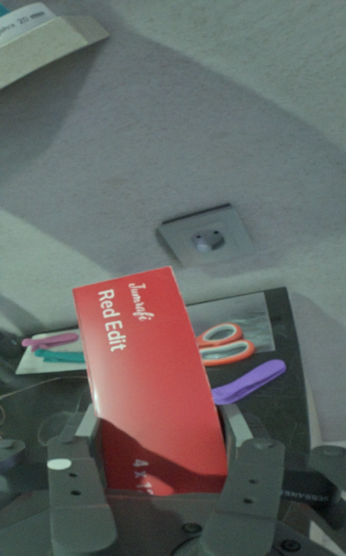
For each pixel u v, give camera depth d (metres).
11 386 0.663
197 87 0.283
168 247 0.483
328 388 0.674
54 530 0.072
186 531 0.076
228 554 0.058
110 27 0.244
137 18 0.228
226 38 0.223
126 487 0.135
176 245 0.452
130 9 0.221
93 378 0.154
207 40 0.231
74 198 0.449
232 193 0.384
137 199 0.428
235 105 0.288
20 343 0.736
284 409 0.370
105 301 0.162
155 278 0.155
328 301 0.483
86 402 0.541
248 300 0.491
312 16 0.193
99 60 0.283
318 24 0.196
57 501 0.086
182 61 0.261
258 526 0.064
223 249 0.436
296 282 0.472
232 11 0.202
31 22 0.177
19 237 0.533
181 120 0.322
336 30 0.196
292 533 0.068
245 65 0.243
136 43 0.255
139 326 0.152
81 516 0.076
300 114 0.270
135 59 0.273
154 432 0.137
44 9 0.174
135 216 0.451
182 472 0.128
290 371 0.393
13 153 0.409
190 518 0.080
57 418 0.552
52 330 0.706
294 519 0.295
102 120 0.346
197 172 0.373
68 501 0.085
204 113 0.307
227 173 0.363
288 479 0.099
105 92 0.315
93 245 0.514
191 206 0.416
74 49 0.185
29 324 0.734
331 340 0.552
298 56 0.216
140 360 0.148
